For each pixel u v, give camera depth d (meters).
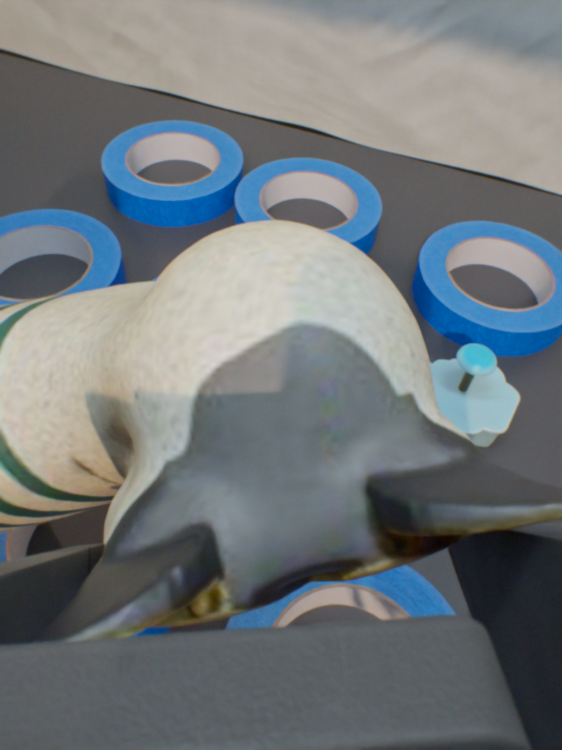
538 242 0.472
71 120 0.593
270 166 0.517
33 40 0.649
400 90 0.541
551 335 0.425
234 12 0.548
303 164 0.521
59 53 0.646
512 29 0.479
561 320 0.420
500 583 0.105
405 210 0.531
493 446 0.384
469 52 0.501
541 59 0.487
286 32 0.546
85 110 0.605
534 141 0.536
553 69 0.489
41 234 0.458
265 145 0.583
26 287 0.449
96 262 0.432
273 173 0.511
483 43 0.492
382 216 0.524
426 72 0.523
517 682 0.100
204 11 0.557
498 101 0.522
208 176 0.503
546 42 0.478
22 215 0.460
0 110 0.597
